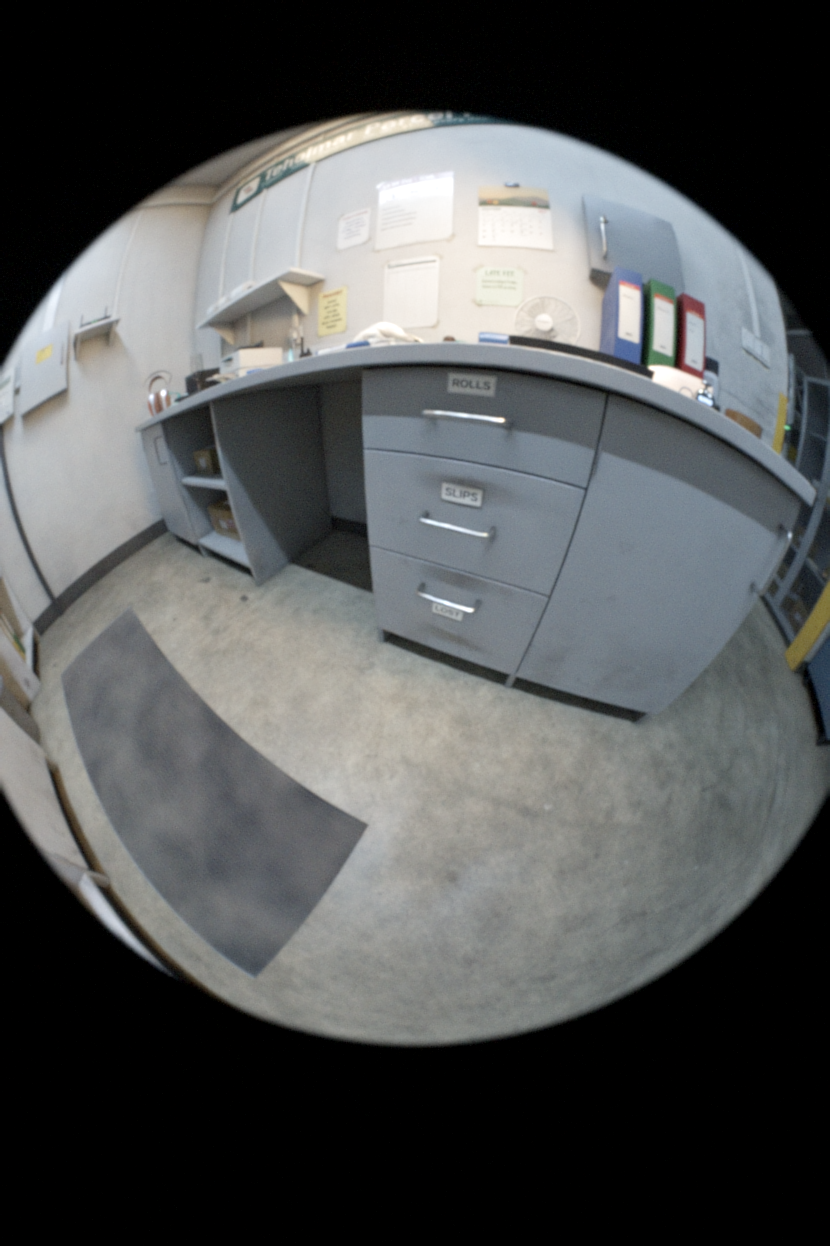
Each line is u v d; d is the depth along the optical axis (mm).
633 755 523
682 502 297
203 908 173
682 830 296
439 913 283
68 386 395
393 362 354
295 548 1193
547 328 481
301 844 385
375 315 742
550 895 284
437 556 565
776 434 292
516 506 438
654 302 242
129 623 802
